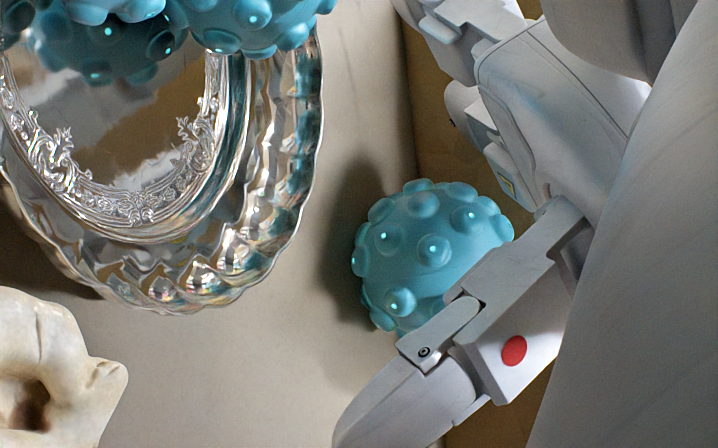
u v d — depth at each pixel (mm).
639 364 75
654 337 76
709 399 71
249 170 517
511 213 580
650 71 179
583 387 77
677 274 78
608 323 79
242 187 513
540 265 411
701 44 98
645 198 85
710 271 77
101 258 446
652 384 73
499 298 408
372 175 589
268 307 525
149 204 479
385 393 402
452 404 410
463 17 475
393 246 534
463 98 551
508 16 463
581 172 411
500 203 584
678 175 84
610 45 184
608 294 81
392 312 538
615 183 91
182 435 480
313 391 538
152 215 480
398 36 620
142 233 468
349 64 588
